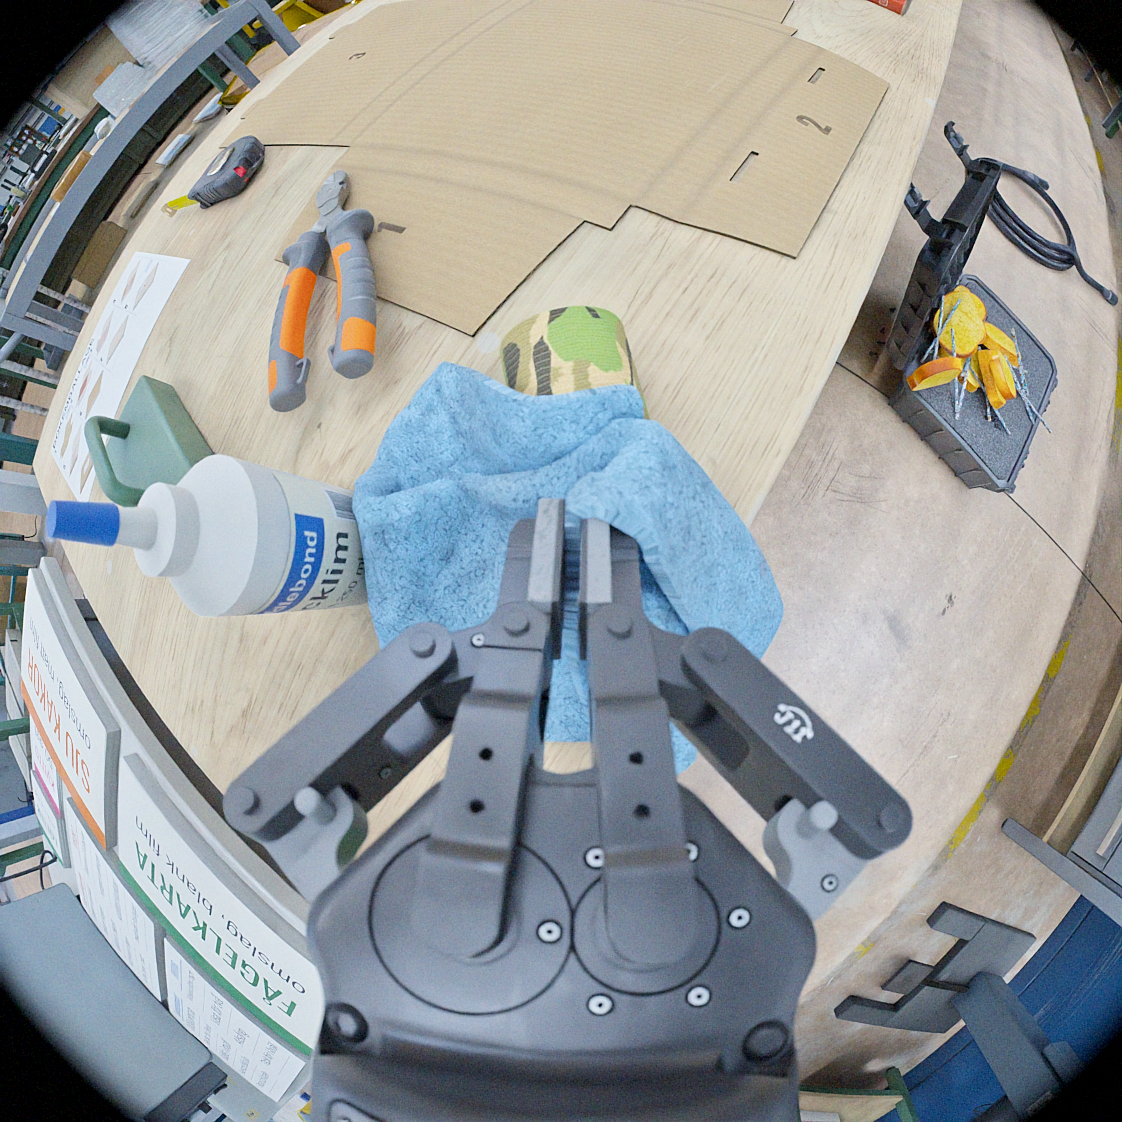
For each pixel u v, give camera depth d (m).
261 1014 0.265
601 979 0.053
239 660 0.241
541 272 0.221
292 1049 0.263
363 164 0.243
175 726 0.252
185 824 0.292
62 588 0.364
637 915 0.054
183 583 0.120
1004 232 0.879
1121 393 0.812
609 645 0.096
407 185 0.235
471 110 0.232
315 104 0.261
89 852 0.312
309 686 0.232
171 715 0.253
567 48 0.225
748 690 0.088
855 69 0.192
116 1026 0.203
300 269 0.218
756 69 0.204
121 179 1.558
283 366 0.207
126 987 0.287
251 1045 0.268
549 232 0.218
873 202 0.195
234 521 0.124
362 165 0.243
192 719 0.248
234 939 0.267
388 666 0.091
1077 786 0.661
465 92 0.234
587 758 0.210
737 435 0.205
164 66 0.321
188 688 0.249
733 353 0.206
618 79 0.218
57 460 0.301
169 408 0.234
